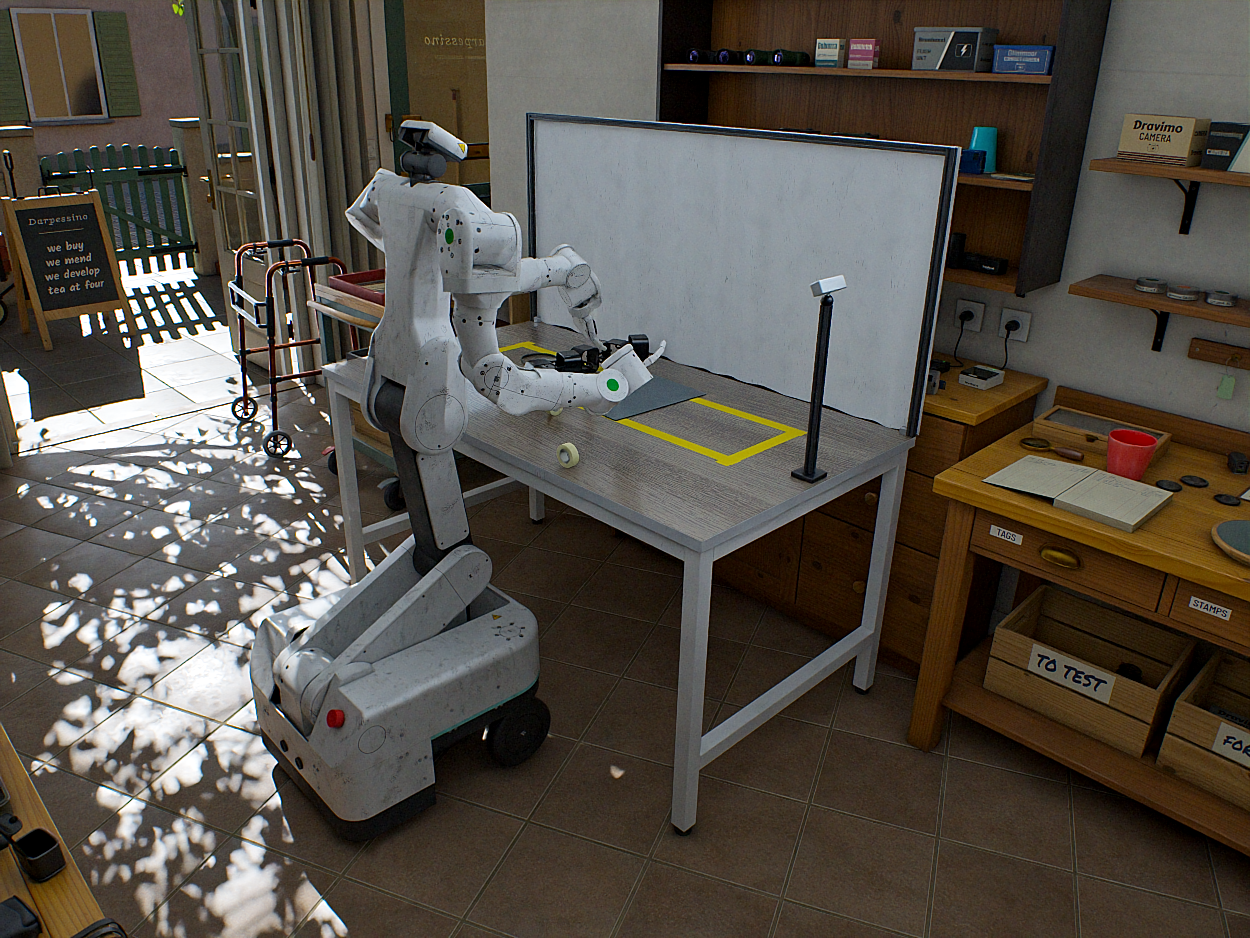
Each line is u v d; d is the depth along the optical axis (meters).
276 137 4.536
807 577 2.845
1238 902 1.978
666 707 2.585
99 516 3.570
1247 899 1.985
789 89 2.922
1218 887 2.017
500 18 3.803
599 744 2.438
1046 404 2.620
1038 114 2.409
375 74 4.676
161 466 4.020
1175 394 2.366
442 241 1.792
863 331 2.389
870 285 2.339
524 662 2.231
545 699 2.606
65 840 2.079
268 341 3.953
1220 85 2.109
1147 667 2.380
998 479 2.126
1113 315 2.425
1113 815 2.222
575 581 3.203
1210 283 2.239
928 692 2.367
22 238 5.440
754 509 1.949
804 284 2.481
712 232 2.672
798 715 2.562
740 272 2.639
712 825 2.182
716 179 2.608
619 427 2.370
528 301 3.704
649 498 1.988
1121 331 2.421
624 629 2.938
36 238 5.490
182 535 3.445
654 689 2.658
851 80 2.762
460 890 1.992
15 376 5.115
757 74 2.990
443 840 2.121
